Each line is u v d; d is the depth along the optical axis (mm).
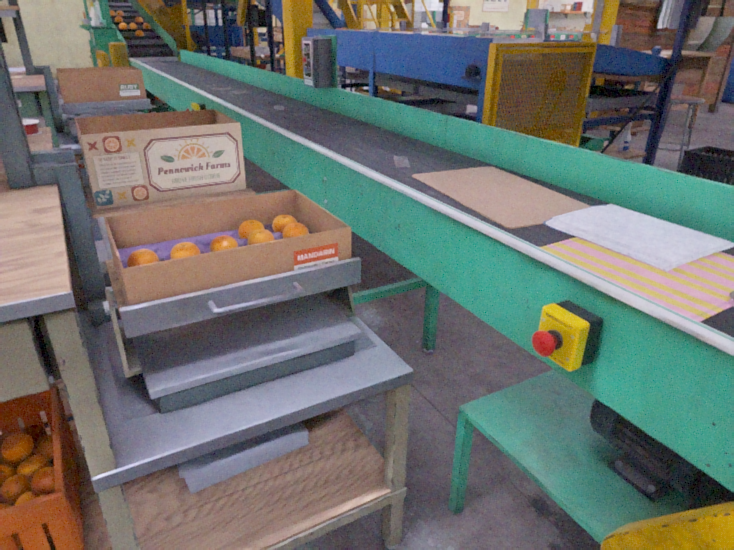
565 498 1039
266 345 1052
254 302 943
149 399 994
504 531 1370
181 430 927
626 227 1074
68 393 758
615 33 2972
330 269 1044
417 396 1855
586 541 1346
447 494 1475
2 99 1026
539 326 929
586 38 7947
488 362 2043
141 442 900
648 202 1172
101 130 1635
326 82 2375
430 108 4843
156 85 3847
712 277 887
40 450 1161
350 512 1178
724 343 644
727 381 660
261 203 1235
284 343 1059
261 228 1197
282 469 1277
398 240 1292
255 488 1225
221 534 1116
